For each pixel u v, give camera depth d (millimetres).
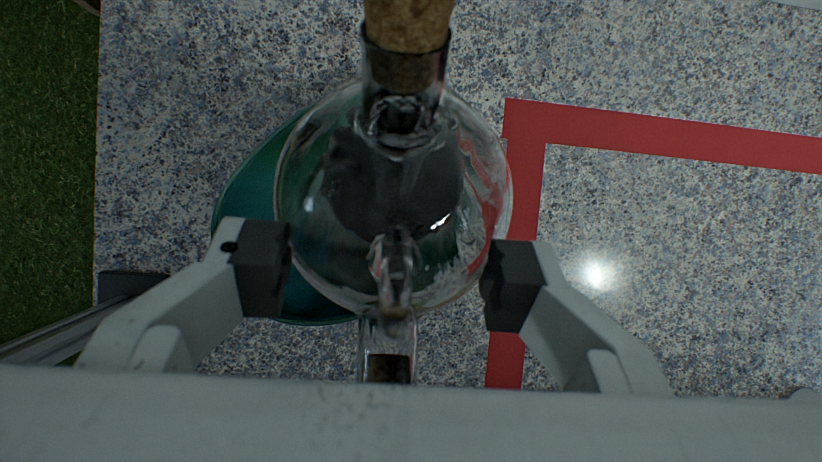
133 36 379
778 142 451
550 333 96
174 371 72
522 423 60
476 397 63
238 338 412
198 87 389
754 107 445
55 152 1138
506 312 101
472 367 438
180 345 74
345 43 398
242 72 391
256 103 395
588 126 428
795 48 444
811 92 450
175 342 72
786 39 442
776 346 473
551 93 422
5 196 1124
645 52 428
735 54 438
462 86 412
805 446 62
